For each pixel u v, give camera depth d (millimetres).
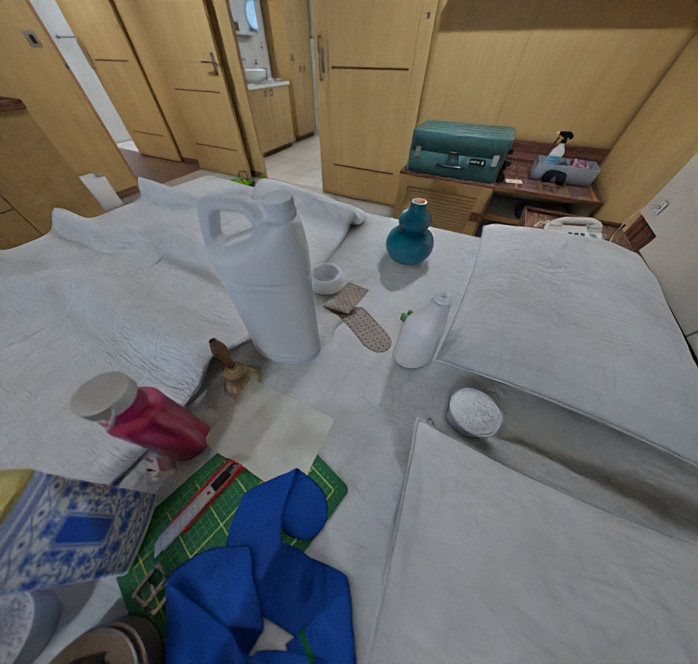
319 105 2203
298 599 315
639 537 283
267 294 377
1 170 1649
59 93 2052
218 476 399
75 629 303
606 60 1414
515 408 489
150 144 3520
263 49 3481
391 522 371
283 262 334
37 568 238
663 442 384
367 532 364
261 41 3422
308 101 4110
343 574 333
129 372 494
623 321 466
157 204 1047
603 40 1375
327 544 355
